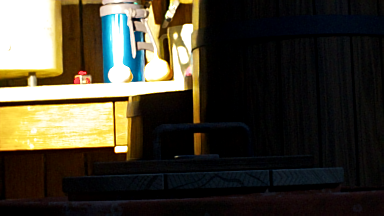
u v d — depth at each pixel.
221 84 1.841
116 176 1.185
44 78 3.340
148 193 1.173
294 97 1.776
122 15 2.914
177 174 1.158
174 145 2.188
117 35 2.912
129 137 2.303
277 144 1.778
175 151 2.185
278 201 1.076
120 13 2.912
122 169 1.295
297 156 1.315
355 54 1.793
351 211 1.112
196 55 1.920
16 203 1.165
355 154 1.780
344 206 1.106
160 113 2.207
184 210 1.067
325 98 1.775
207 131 1.321
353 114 1.782
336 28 1.784
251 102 1.800
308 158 1.315
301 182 1.191
